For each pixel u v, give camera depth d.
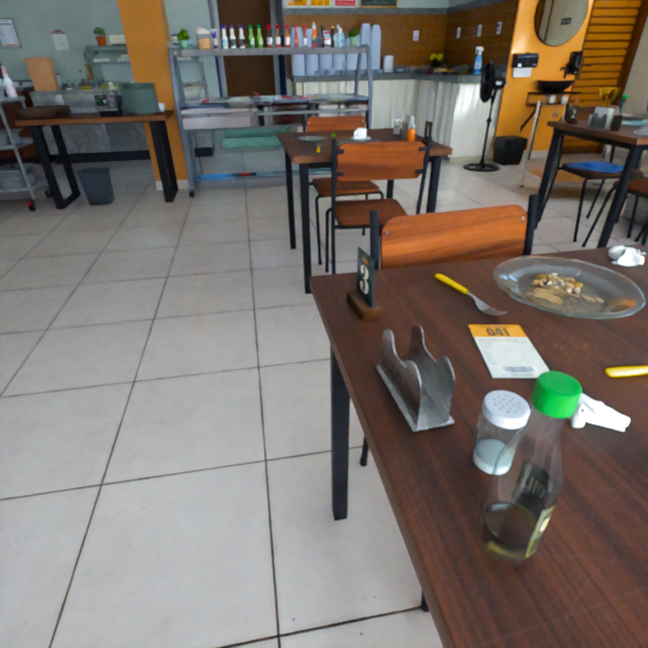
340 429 1.046
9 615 1.040
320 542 1.184
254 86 7.305
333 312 0.768
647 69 4.970
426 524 0.417
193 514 1.264
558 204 3.819
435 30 6.285
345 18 6.020
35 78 5.239
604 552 0.390
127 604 1.057
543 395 0.299
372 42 6.088
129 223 3.569
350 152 1.895
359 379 0.607
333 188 1.994
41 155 3.696
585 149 5.703
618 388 0.581
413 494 0.445
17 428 1.575
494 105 5.173
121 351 1.985
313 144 2.292
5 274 2.739
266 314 2.252
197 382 1.784
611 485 0.451
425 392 0.573
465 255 1.072
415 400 0.511
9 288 2.566
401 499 0.441
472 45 5.633
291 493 1.319
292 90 6.299
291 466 1.407
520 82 5.037
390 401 0.567
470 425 0.527
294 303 2.349
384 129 2.729
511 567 0.380
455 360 0.641
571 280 0.831
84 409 1.656
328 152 2.088
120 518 1.257
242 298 2.408
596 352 0.652
